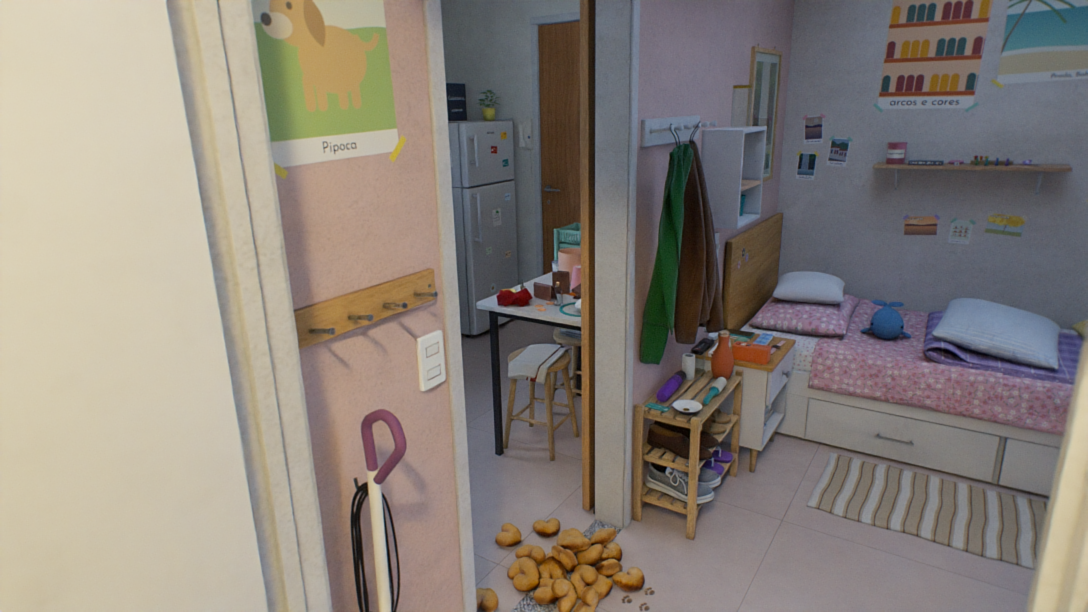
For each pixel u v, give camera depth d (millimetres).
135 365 794
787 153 3863
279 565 1057
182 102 795
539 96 4665
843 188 3749
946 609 2177
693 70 2583
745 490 2851
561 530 2614
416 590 1583
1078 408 434
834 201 3791
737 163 2705
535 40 4557
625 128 2186
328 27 1163
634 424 2573
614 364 2440
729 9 2821
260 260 957
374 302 1321
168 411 834
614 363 2439
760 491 2841
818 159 3782
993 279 3475
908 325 3395
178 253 816
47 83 686
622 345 2400
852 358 3043
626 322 2377
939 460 2928
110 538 801
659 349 2474
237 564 947
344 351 1293
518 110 4782
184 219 816
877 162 3593
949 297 3602
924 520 2619
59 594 765
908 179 3568
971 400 2798
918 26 3380
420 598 1600
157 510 842
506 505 2786
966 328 2908
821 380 3105
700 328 3082
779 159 3852
